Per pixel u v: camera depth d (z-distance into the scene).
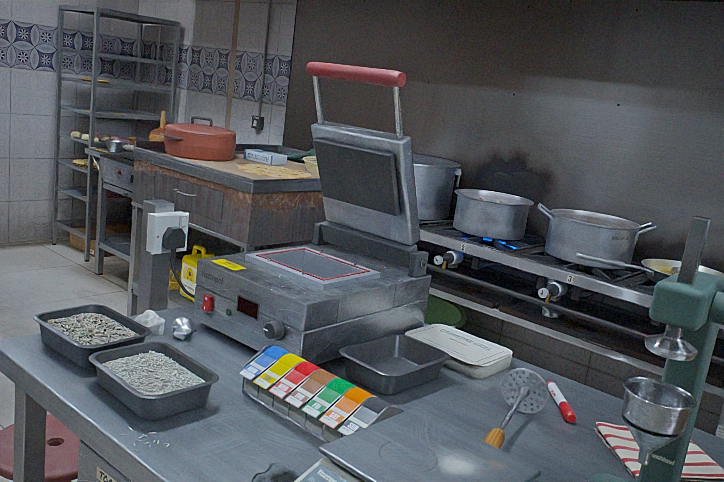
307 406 0.995
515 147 3.191
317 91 1.408
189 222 3.206
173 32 4.831
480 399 1.200
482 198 3.166
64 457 1.610
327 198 1.515
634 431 0.757
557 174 3.068
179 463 0.889
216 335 1.328
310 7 3.957
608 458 1.052
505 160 3.230
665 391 0.789
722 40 2.597
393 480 0.791
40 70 4.660
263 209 2.973
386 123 3.672
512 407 1.096
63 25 4.704
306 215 3.186
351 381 1.203
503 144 3.230
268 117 4.271
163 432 0.958
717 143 2.640
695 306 0.709
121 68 5.096
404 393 1.183
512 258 2.640
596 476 0.951
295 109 4.105
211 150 3.333
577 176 3.009
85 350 1.102
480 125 3.302
